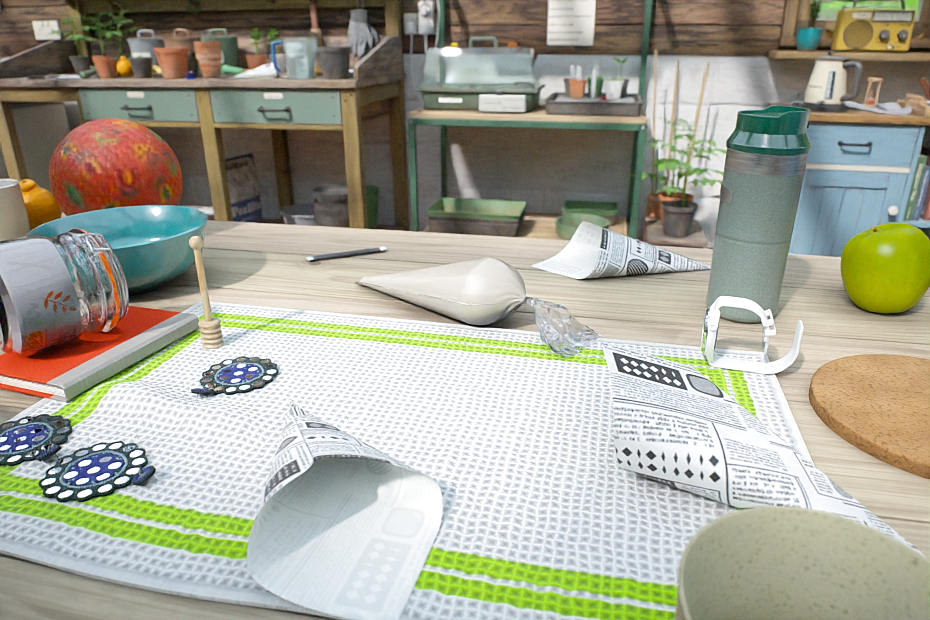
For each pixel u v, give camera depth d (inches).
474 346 24.83
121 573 14.24
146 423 19.76
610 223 108.25
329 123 95.88
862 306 27.95
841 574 11.24
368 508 16.25
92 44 123.36
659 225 100.04
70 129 132.94
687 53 104.10
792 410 20.70
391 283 28.97
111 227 33.30
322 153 123.48
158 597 13.78
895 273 26.32
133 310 26.62
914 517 16.02
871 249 26.77
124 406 20.39
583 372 22.88
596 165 113.95
